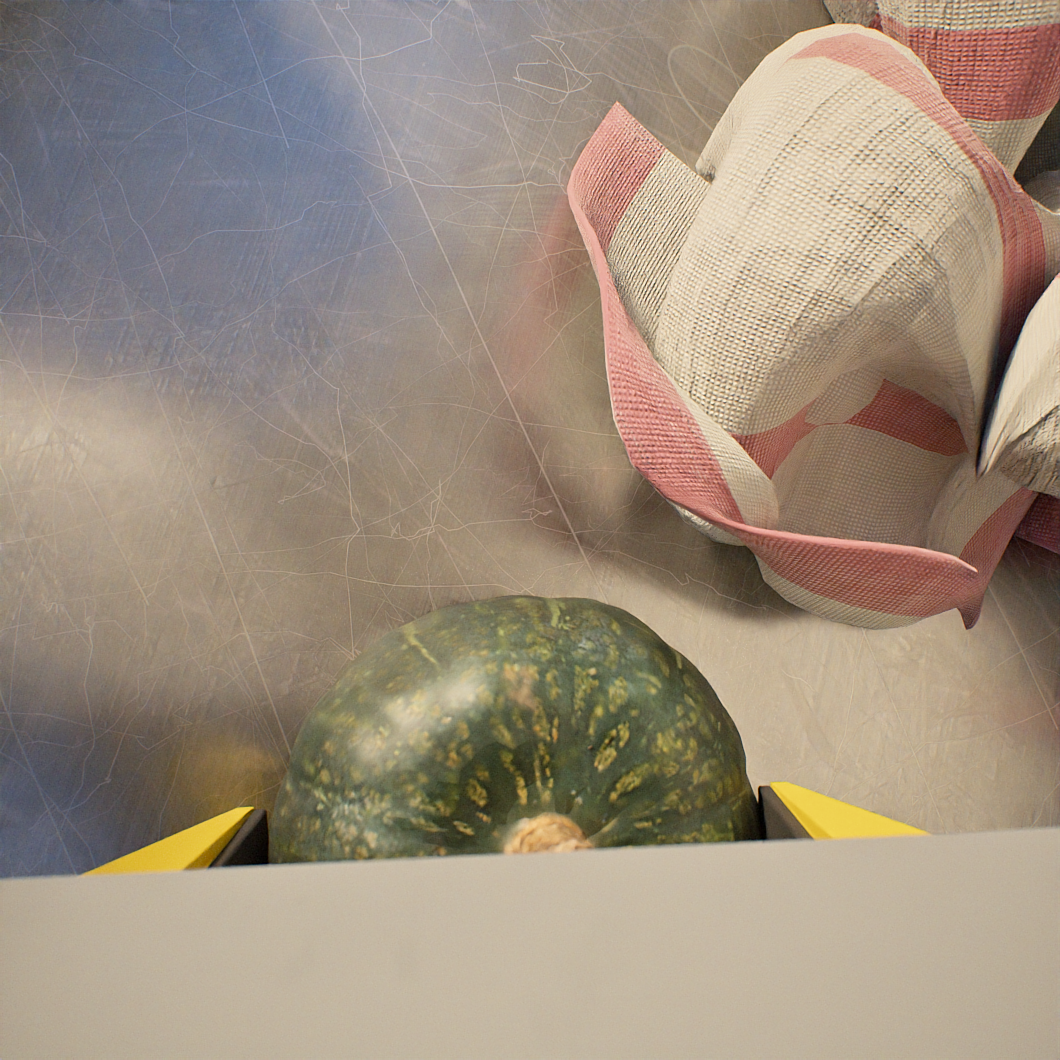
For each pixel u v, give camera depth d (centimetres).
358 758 11.1
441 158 16.7
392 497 15.8
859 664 17.7
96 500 14.7
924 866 6.4
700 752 11.8
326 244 16.0
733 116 16.3
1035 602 18.8
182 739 14.6
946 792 17.9
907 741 17.8
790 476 16.3
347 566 15.5
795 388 13.5
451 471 16.1
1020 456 13.1
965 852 6.6
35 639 14.3
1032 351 12.8
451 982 5.1
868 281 12.5
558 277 17.0
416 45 16.8
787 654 17.3
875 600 14.5
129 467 14.8
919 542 16.7
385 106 16.5
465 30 17.0
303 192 16.0
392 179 16.4
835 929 5.6
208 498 15.1
